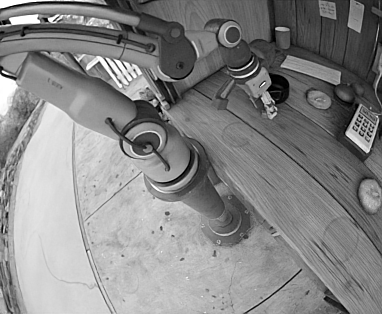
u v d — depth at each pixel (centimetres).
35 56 9.5
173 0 33.2
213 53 54.2
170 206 130.8
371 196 20.9
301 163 32.8
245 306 74.4
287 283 74.4
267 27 56.7
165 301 89.6
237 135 42.1
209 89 55.6
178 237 115.3
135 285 101.3
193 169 34.0
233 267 92.7
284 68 50.8
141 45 14.9
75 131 268.9
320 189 28.3
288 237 26.3
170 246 113.2
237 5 43.0
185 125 49.7
